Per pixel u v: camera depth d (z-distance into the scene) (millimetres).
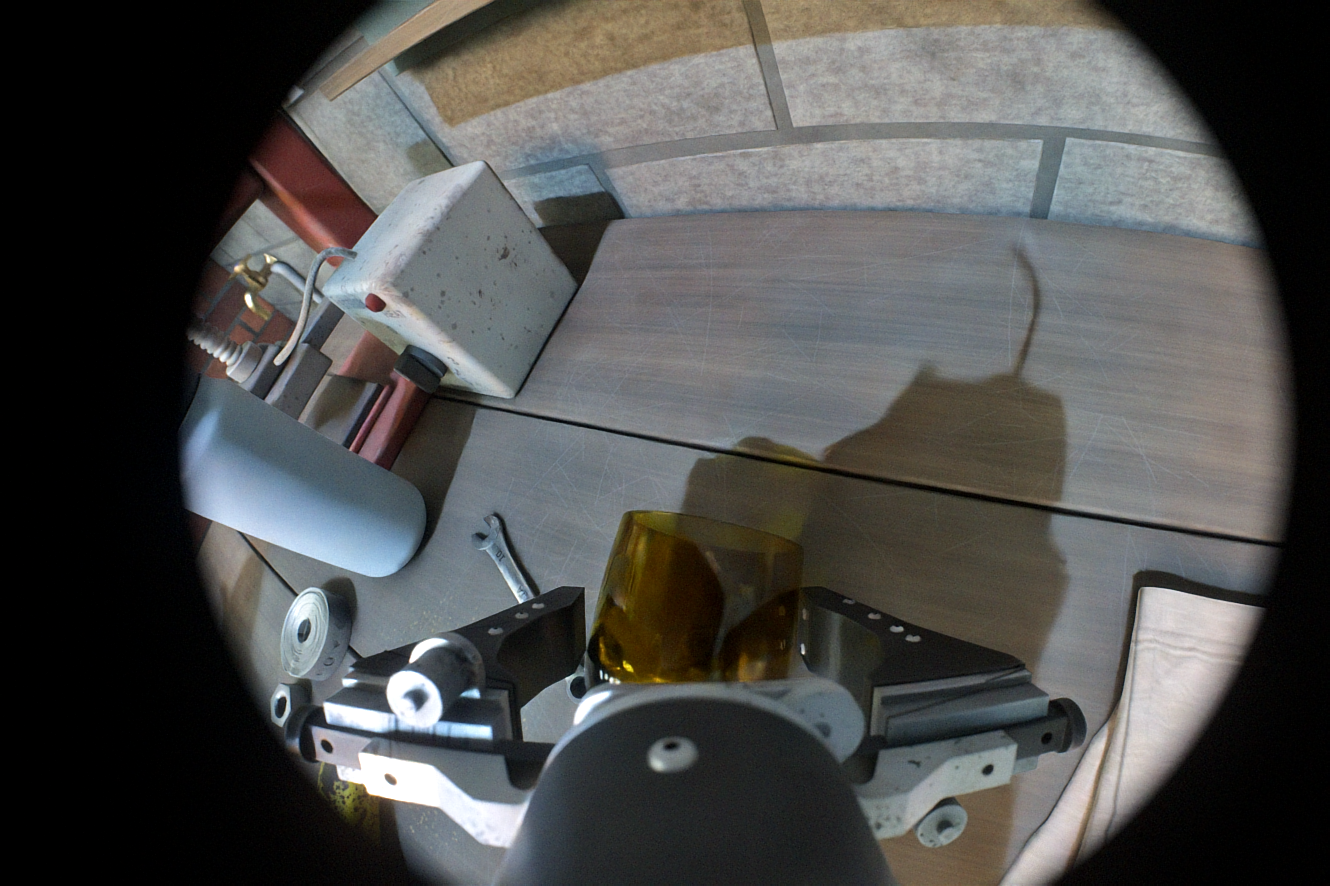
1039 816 144
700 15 253
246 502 188
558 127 363
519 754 81
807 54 260
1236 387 193
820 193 356
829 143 315
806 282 311
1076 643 171
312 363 306
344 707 78
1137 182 248
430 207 260
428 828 202
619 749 57
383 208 539
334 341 505
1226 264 225
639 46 282
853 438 248
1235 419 187
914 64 244
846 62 257
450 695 80
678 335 321
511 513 290
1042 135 253
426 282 256
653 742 58
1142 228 274
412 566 294
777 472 251
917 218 312
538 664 136
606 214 449
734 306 319
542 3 262
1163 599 156
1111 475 198
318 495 223
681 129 338
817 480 243
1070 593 182
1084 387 222
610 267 383
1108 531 188
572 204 448
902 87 260
